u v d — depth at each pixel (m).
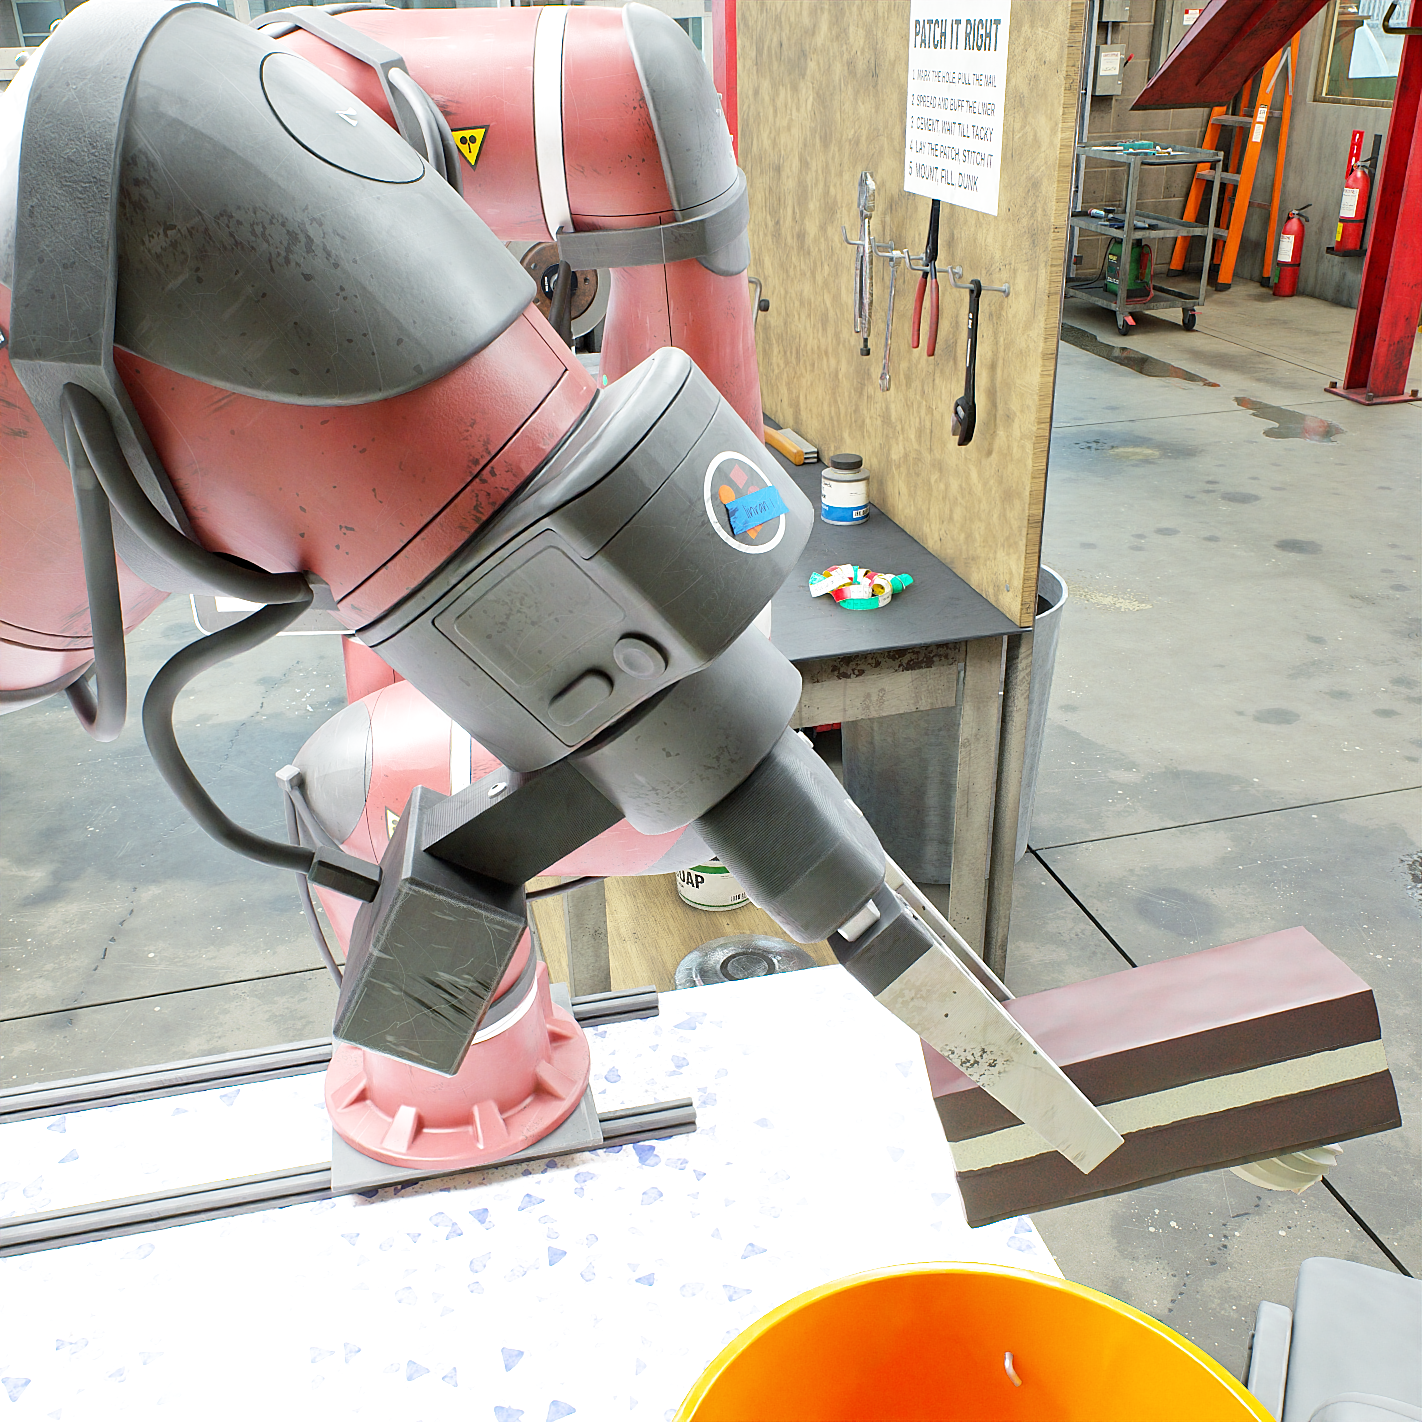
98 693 0.330
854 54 2.074
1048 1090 0.366
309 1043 1.188
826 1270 0.987
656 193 0.651
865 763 2.874
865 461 2.256
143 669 3.968
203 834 3.153
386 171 0.292
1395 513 4.911
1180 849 3.003
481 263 0.302
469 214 0.310
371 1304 0.970
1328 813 3.121
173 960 2.731
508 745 0.332
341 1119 1.082
